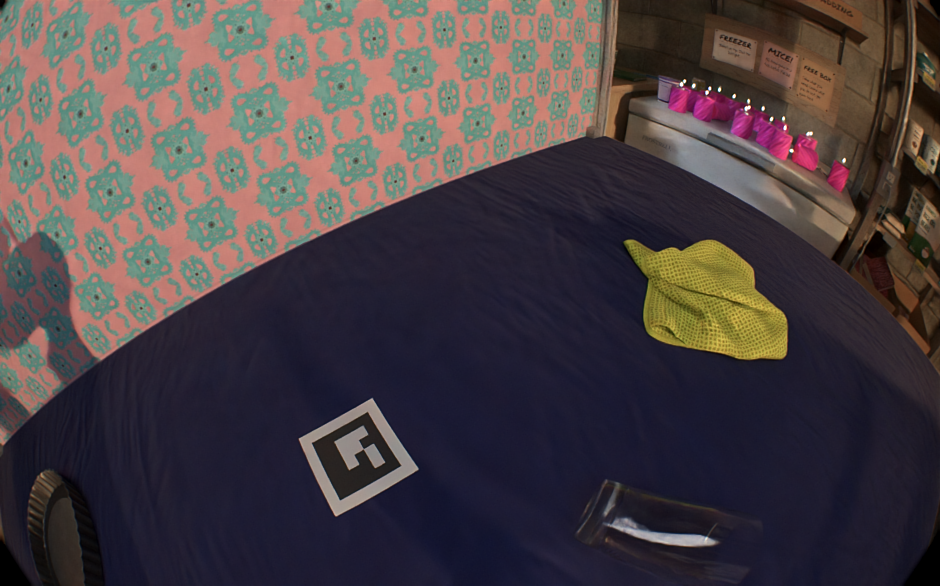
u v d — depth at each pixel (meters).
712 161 0.924
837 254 0.852
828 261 0.414
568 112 0.726
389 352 0.346
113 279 0.297
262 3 0.266
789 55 0.729
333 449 0.264
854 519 0.098
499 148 0.660
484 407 0.296
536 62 0.585
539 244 0.472
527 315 0.377
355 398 0.305
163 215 0.325
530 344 0.347
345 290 0.419
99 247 0.264
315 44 0.346
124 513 0.157
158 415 0.265
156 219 0.320
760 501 0.178
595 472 0.240
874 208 0.484
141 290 0.340
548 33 0.557
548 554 0.192
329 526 0.210
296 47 0.333
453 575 0.184
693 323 0.337
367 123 0.465
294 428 0.278
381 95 0.451
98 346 0.302
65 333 0.244
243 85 0.318
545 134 0.720
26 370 0.170
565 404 0.293
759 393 0.264
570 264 0.438
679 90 0.918
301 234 0.494
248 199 0.407
